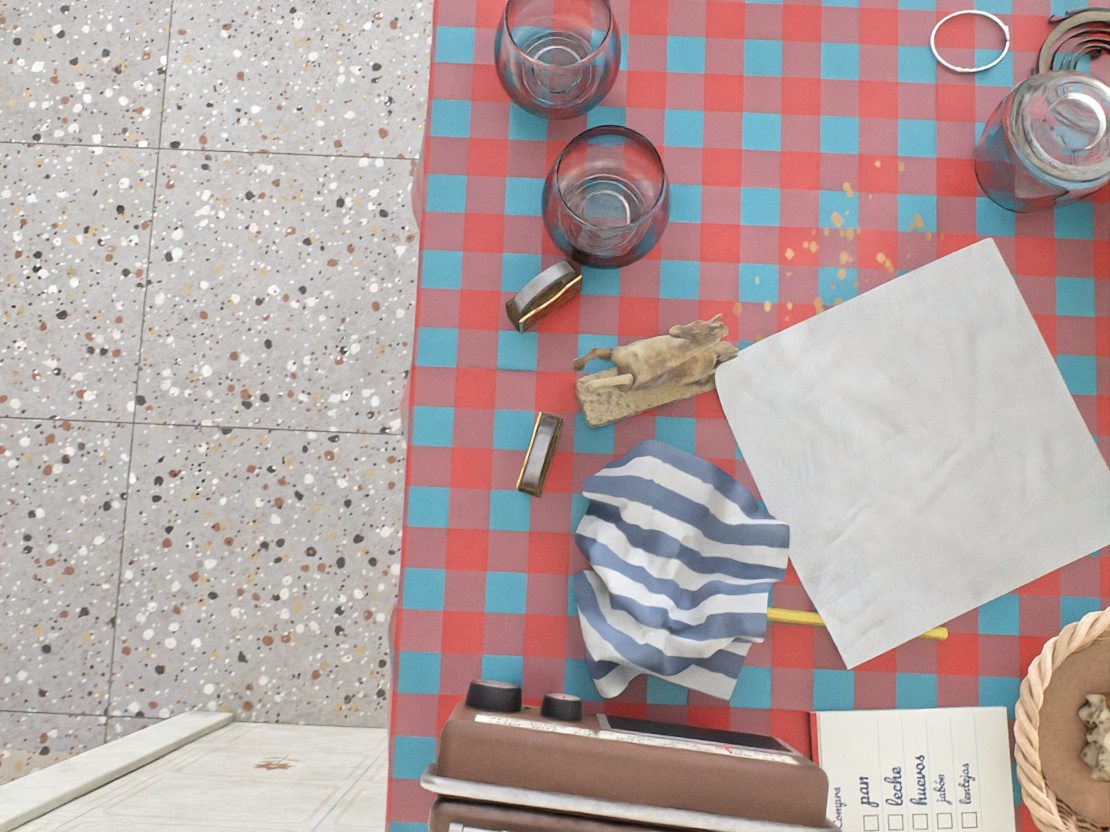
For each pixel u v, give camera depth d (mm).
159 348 1636
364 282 1649
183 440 1618
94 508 1605
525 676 841
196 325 1640
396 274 1651
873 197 890
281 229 1659
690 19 909
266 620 1585
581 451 863
